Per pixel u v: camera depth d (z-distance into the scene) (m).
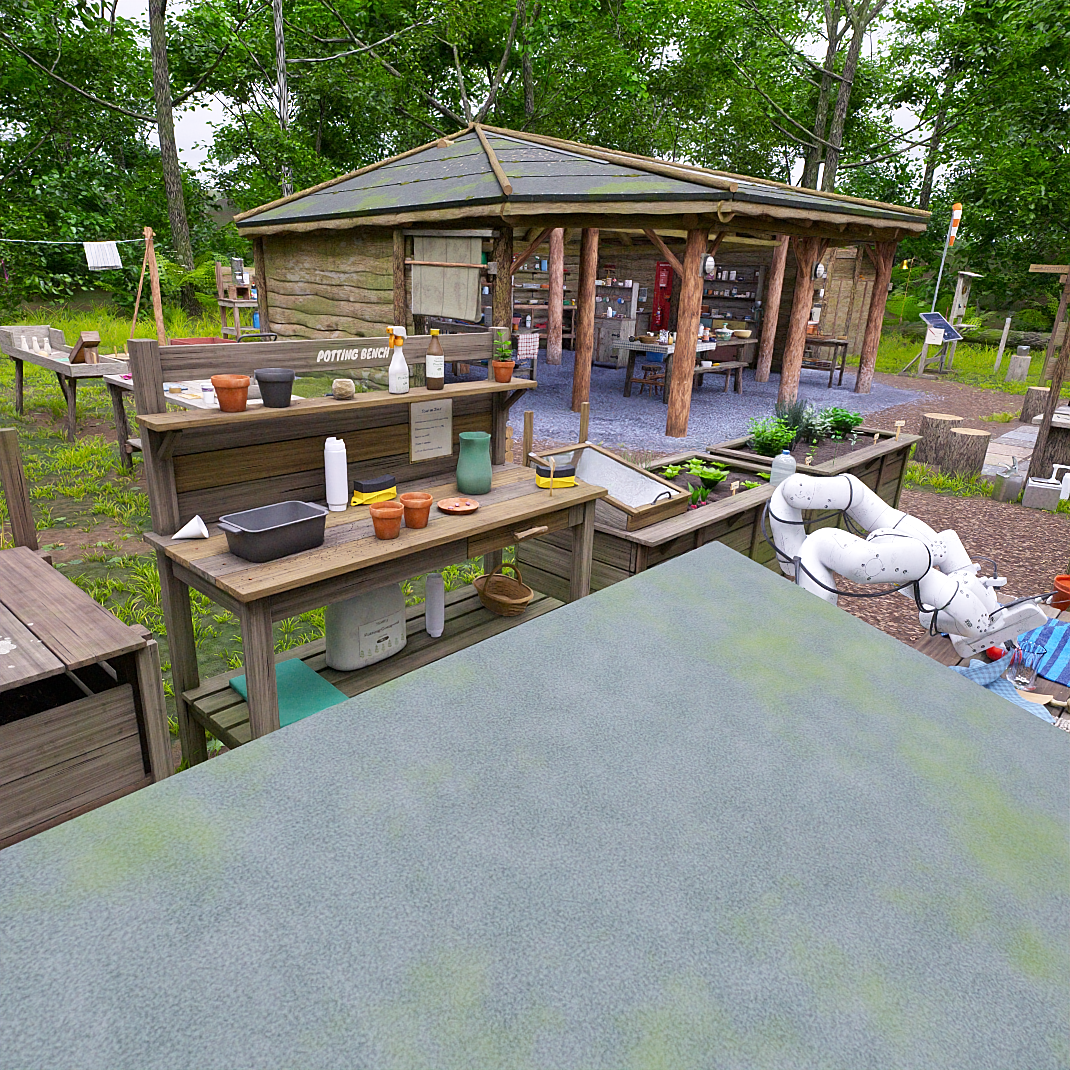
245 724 2.316
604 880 0.630
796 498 2.020
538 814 0.675
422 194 8.608
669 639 0.960
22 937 0.503
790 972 0.594
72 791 1.782
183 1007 0.485
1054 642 2.097
